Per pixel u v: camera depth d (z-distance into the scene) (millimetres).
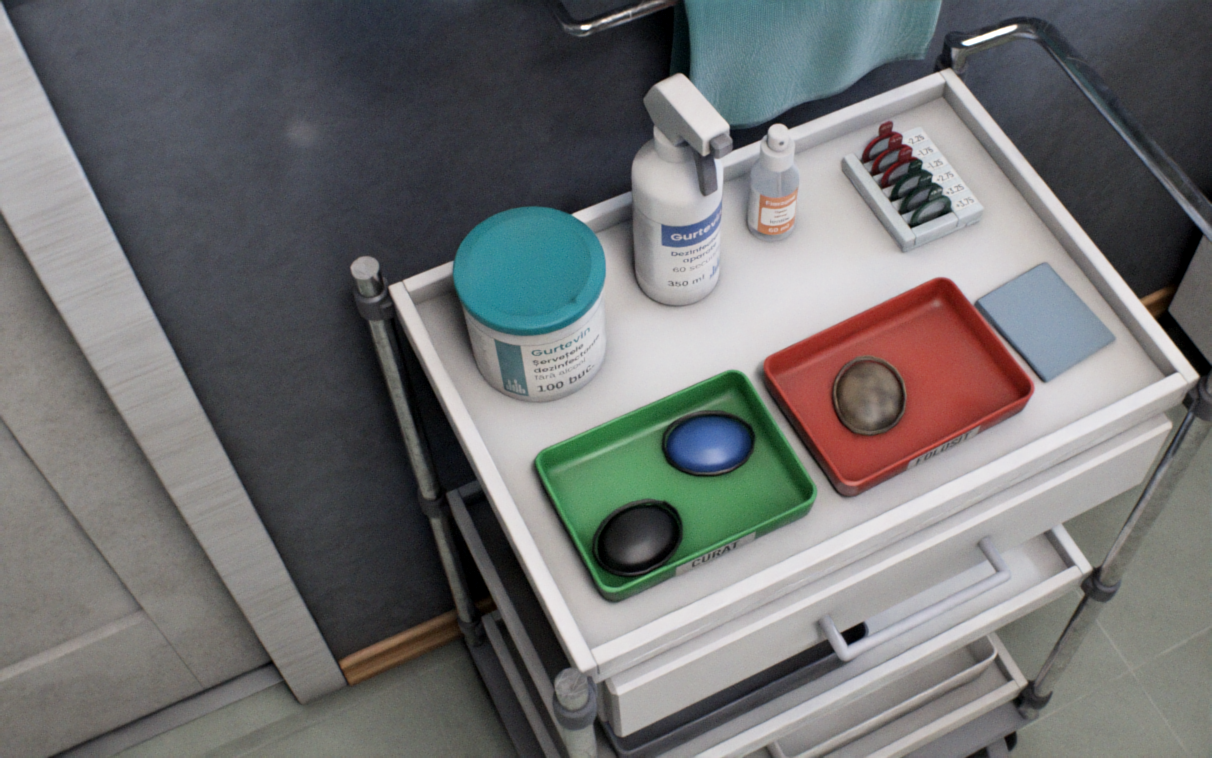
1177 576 1955
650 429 1129
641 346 1173
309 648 1751
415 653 1889
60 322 1236
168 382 1251
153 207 1103
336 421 1434
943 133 1288
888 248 1223
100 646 1670
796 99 1227
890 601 1165
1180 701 1863
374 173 1188
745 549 1081
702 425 1119
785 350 1138
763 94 1196
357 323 1330
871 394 1131
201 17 988
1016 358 1166
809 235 1230
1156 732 1842
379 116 1141
